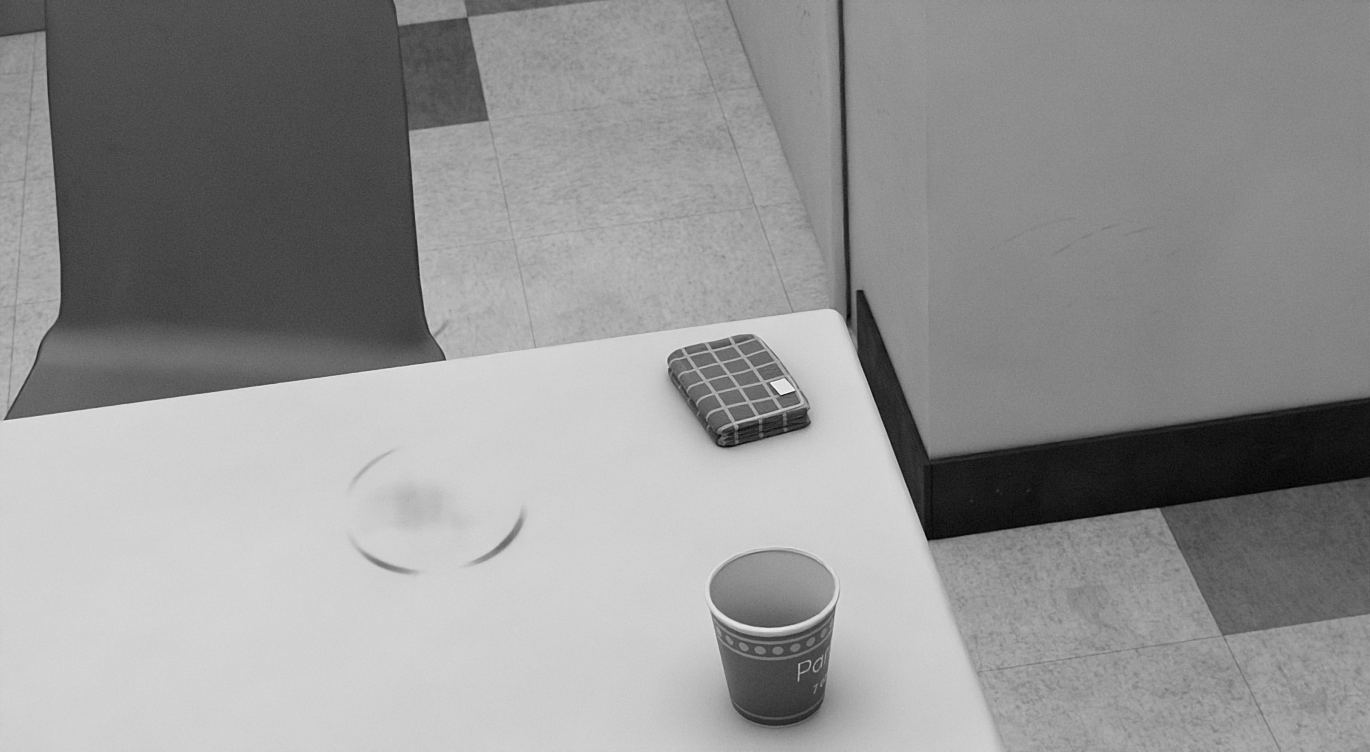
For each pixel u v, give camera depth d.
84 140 2.407
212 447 1.845
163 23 2.364
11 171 3.663
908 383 2.924
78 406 2.415
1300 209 2.763
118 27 2.371
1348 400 2.906
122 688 1.648
